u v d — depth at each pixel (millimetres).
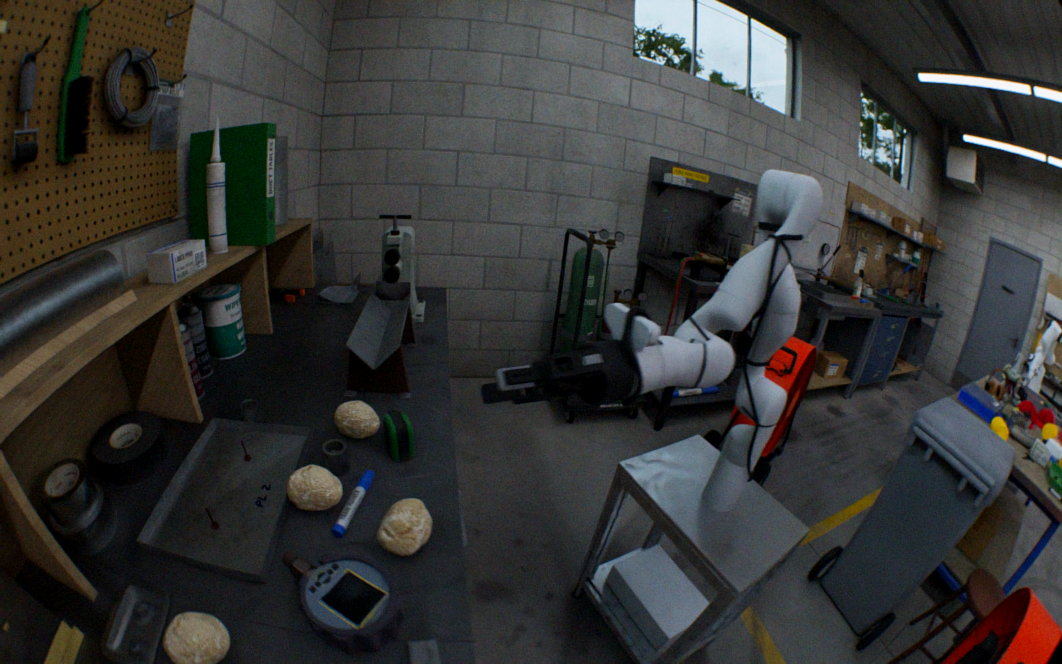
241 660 250
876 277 2958
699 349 490
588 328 2223
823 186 2487
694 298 1880
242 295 954
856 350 2558
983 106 1317
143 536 331
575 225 2341
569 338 2251
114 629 185
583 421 2243
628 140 2184
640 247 2430
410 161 2059
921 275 3073
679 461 954
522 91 1997
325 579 349
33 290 235
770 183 520
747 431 723
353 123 1921
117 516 345
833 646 744
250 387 758
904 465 792
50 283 267
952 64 1235
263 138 772
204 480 484
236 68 884
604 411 2353
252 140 768
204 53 687
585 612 1109
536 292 2465
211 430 592
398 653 318
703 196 2359
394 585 362
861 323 2509
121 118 423
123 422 477
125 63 384
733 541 682
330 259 2004
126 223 542
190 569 332
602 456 1952
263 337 989
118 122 424
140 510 378
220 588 326
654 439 2101
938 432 662
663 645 808
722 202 2370
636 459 963
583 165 2210
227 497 469
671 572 1016
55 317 271
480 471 1791
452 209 2199
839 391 2689
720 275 1963
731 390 2322
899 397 2561
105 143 421
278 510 477
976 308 2355
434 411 780
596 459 1928
